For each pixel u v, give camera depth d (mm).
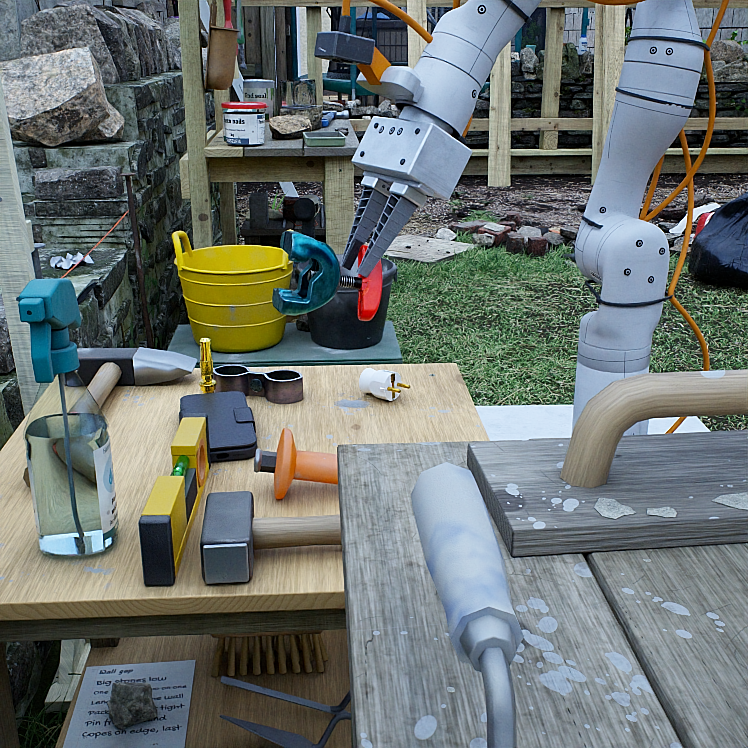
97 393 1114
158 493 800
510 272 3948
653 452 562
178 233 2210
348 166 2429
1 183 1262
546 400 2587
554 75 6432
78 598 760
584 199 5737
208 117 3706
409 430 1083
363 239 969
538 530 475
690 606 438
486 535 364
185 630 826
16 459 1008
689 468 541
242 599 767
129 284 2336
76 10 2595
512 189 6093
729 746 352
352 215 2473
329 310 2196
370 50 872
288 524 810
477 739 355
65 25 2606
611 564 473
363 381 1174
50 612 759
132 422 1104
